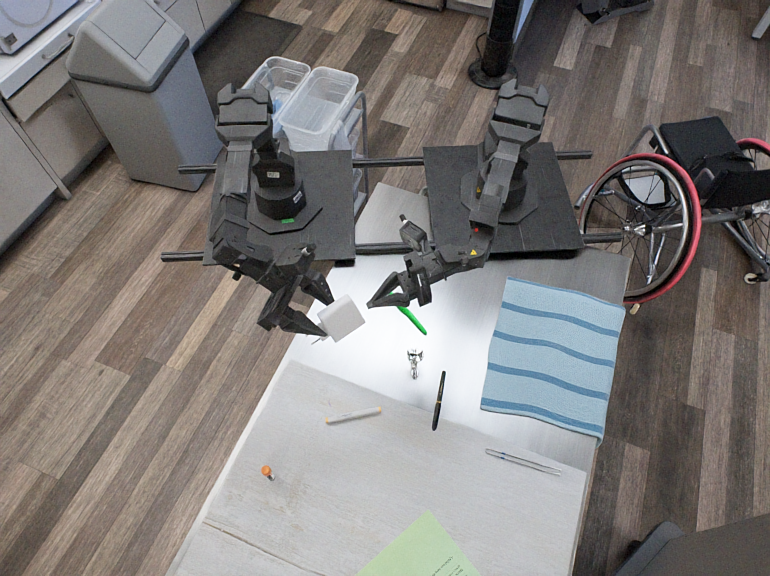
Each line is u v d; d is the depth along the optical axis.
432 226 1.391
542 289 1.315
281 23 3.384
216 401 2.098
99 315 2.295
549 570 0.998
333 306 0.917
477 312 1.286
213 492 1.067
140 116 2.281
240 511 1.048
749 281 2.321
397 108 2.997
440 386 1.174
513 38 2.922
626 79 3.138
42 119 2.362
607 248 2.498
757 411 2.091
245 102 1.006
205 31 3.182
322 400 1.167
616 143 2.861
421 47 3.288
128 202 2.626
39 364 2.176
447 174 1.485
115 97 2.221
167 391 2.118
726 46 3.305
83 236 2.515
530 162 1.511
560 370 1.204
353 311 0.926
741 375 2.169
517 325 1.264
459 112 2.982
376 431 1.132
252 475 1.084
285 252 0.822
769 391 2.135
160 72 2.165
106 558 1.809
